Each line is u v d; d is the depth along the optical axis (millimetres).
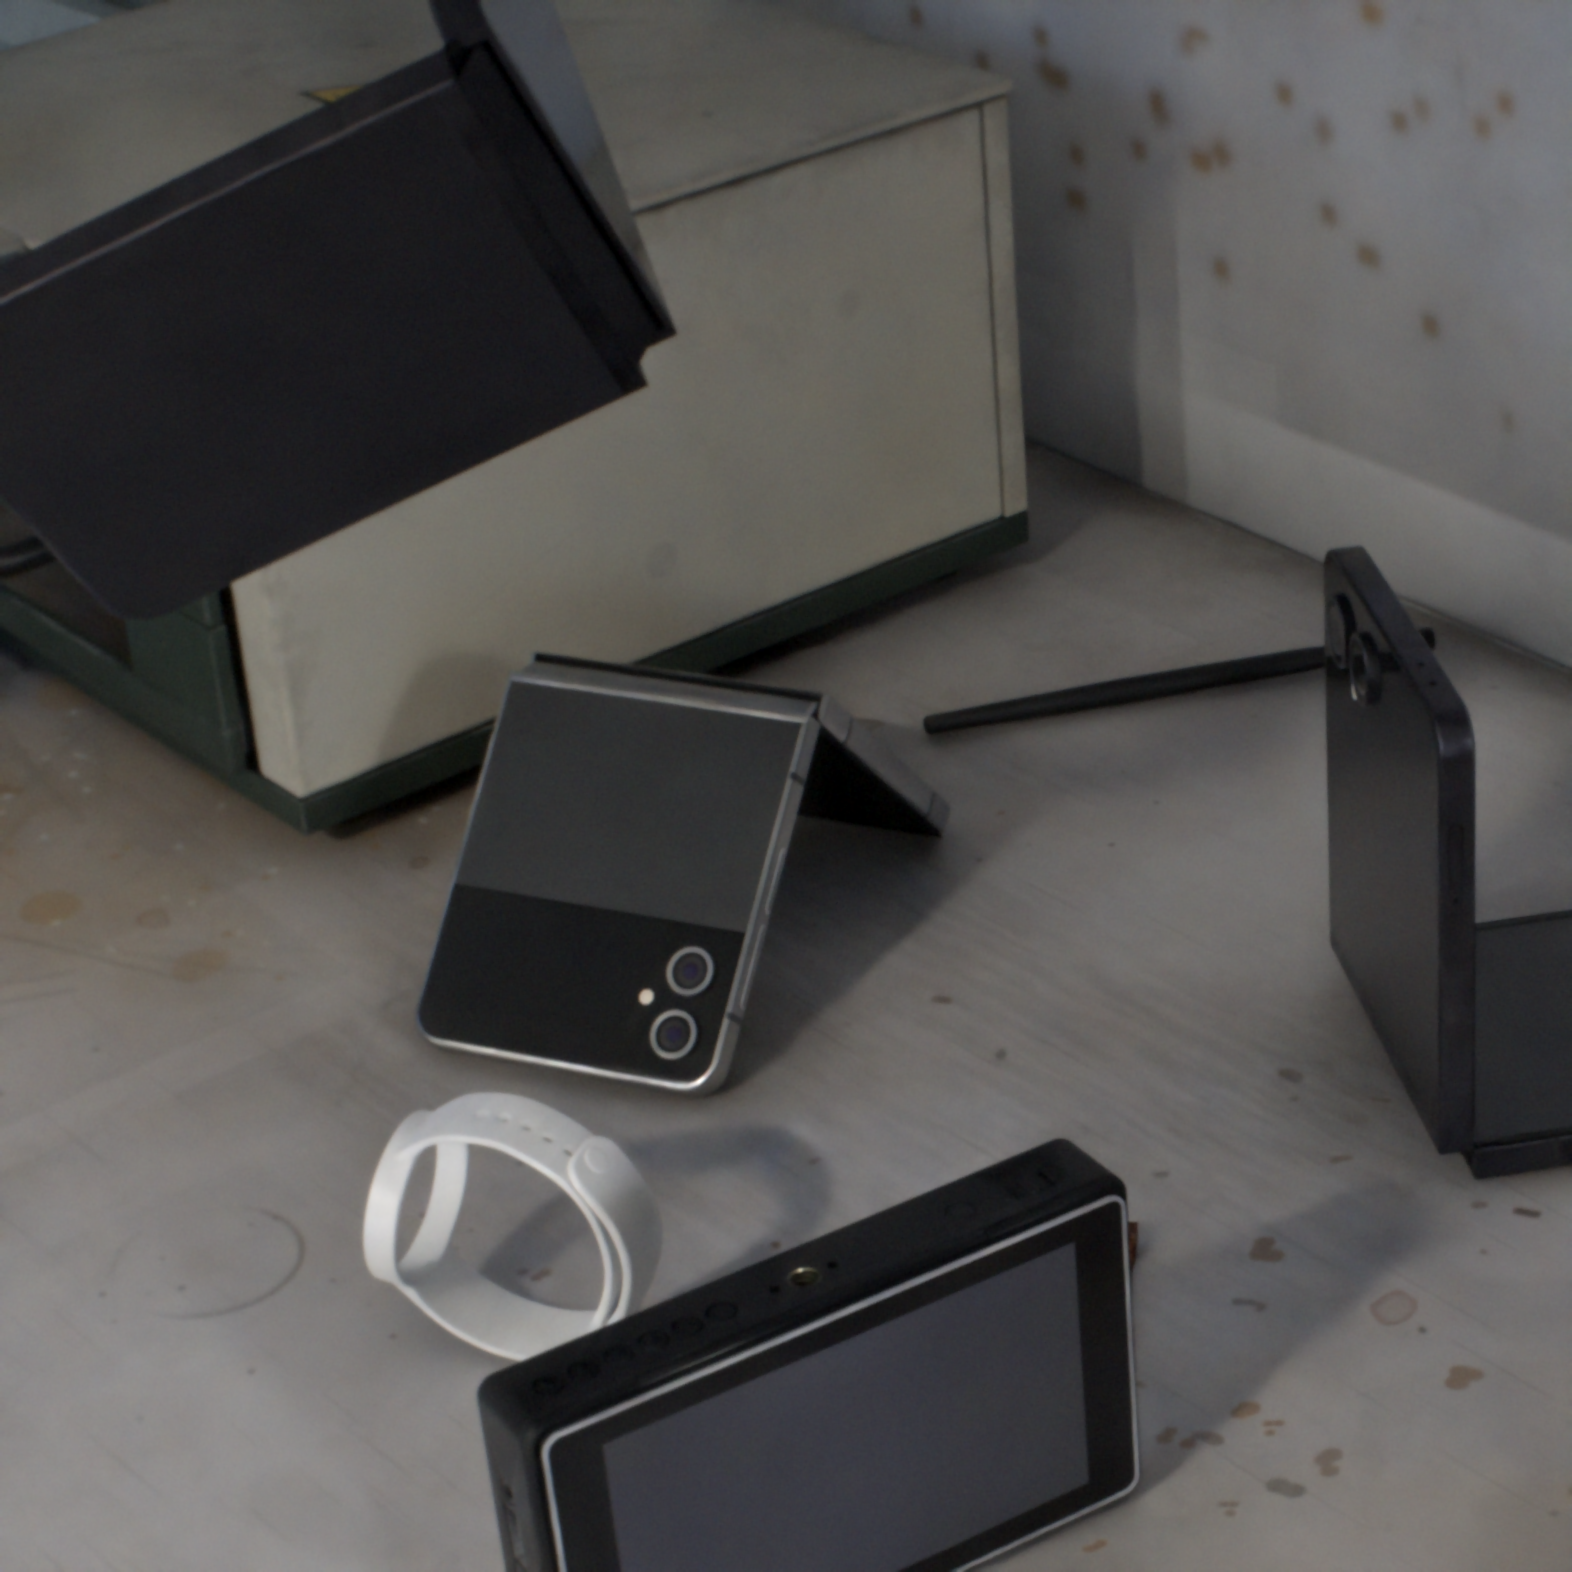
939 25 1446
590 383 854
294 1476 978
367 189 777
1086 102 1403
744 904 1118
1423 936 1050
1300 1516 960
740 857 1122
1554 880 1212
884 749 1179
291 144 763
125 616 861
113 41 1383
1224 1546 951
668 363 1258
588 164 835
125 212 765
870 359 1315
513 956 1132
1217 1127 1102
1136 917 1198
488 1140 980
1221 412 1415
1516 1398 997
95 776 1290
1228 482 1427
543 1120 990
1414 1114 1106
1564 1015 1126
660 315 859
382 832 1253
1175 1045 1138
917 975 1173
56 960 1191
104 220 765
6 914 1215
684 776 1132
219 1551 954
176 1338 1027
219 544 853
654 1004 1117
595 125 883
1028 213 1451
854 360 1311
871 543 1346
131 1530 961
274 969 1184
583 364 848
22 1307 1040
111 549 840
